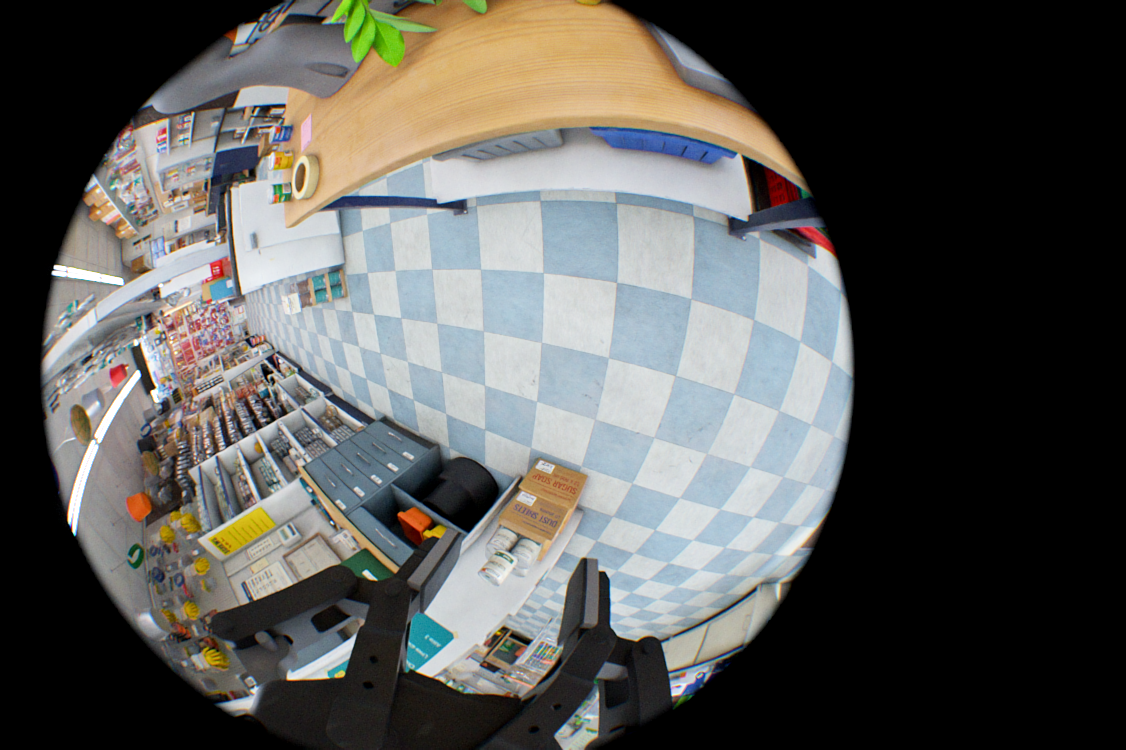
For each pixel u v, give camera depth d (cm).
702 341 63.5
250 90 62.2
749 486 52.6
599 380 99.5
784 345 33.8
